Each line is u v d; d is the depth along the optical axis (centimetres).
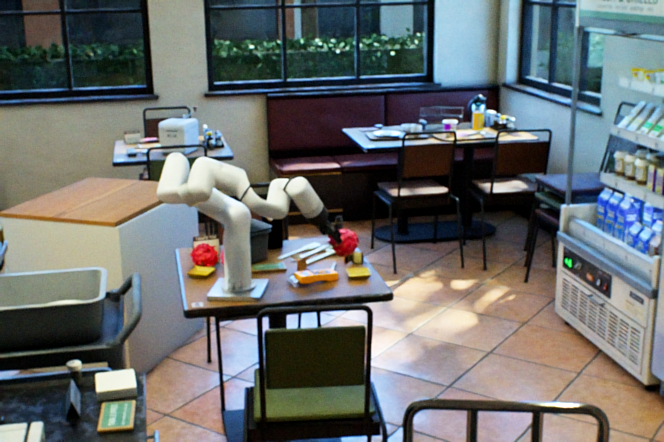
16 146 667.6
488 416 384.8
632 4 390.1
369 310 268.7
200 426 381.5
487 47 715.4
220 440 369.4
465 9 703.7
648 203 445.4
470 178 640.3
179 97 680.4
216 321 387.0
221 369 389.4
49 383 227.5
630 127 445.6
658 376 386.4
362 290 326.8
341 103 698.0
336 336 272.2
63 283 277.0
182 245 457.1
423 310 504.6
